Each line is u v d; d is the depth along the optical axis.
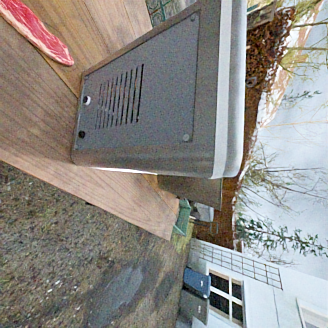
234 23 0.110
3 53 0.162
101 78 0.212
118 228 1.301
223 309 3.613
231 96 0.105
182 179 0.497
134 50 0.178
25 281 0.680
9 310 0.631
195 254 4.555
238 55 0.105
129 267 1.489
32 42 0.183
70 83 0.234
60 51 0.210
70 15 0.229
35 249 0.713
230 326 3.277
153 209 0.549
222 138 0.104
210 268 4.270
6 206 0.609
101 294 1.137
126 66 0.182
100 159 0.189
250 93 1.883
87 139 0.211
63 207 0.833
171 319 3.021
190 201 4.536
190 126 0.123
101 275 1.129
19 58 0.174
